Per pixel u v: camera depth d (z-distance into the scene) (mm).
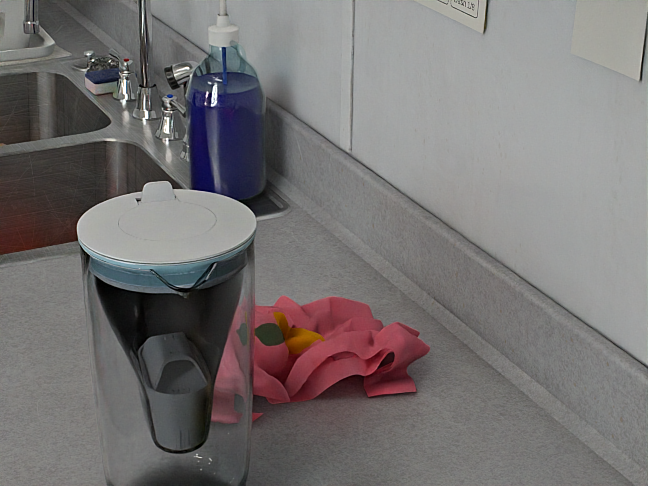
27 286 1656
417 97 1605
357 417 1395
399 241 1663
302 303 1623
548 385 1419
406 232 1642
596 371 1337
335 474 1303
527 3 1370
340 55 1767
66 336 1544
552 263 1412
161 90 2331
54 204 2111
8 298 1627
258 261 1726
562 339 1380
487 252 1525
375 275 1693
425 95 1587
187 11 2244
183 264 1081
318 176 1842
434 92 1567
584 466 1319
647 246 1266
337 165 1782
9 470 1303
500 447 1348
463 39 1491
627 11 1227
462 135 1528
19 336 1542
